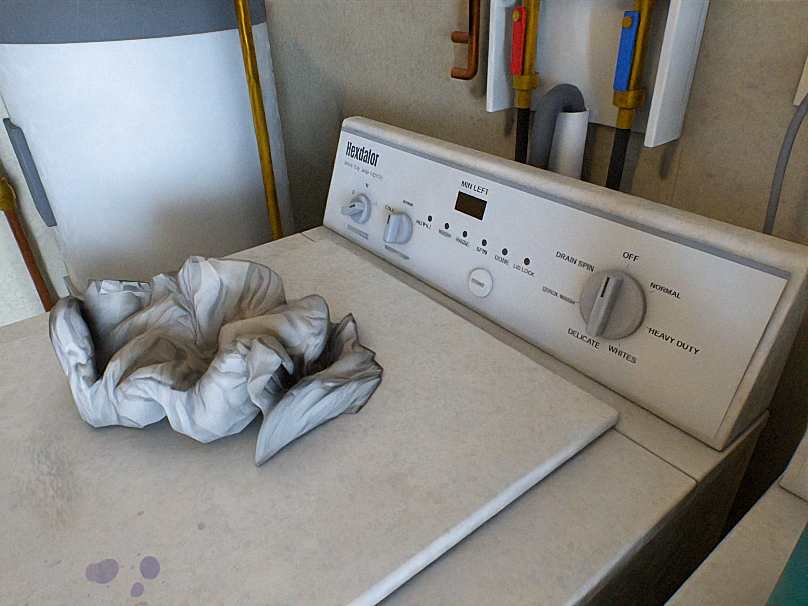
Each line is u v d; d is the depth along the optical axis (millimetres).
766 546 422
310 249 848
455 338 636
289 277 774
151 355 526
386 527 427
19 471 487
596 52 697
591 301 573
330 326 640
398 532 422
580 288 595
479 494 450
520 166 672
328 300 718
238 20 865
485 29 836
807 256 453
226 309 607
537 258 634
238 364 475
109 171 893
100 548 419
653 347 539
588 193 592
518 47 726
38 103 854
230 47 904
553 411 529
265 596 383
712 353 499
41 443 515
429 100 986
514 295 662
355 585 388
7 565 410
